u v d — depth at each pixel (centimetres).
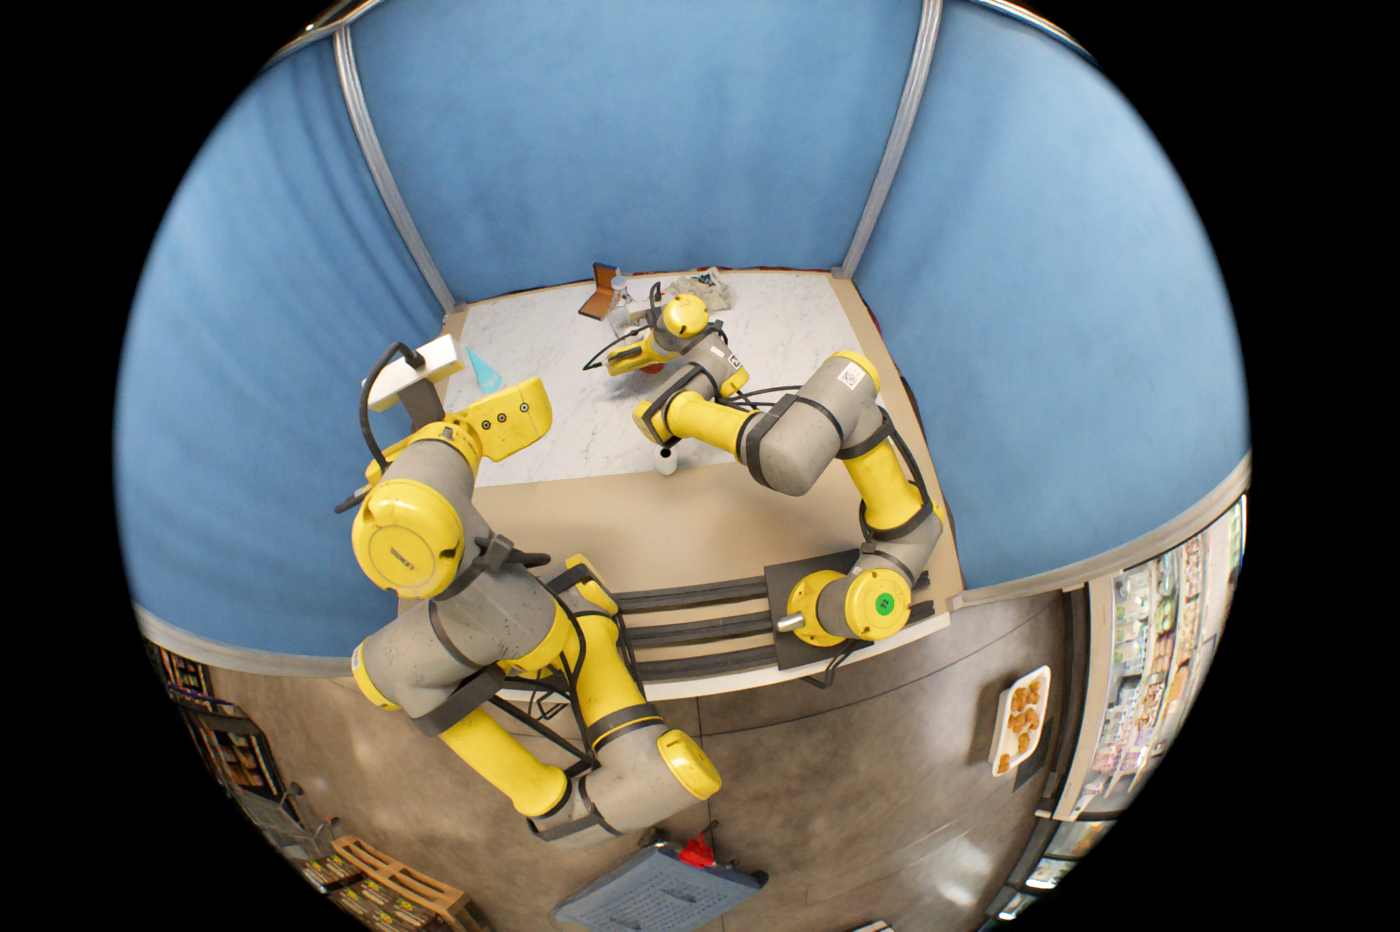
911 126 45.7
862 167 62.6
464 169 52.9
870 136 53.9
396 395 23.2
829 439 33.7
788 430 33.5
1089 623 94.0
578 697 29.8
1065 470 34.9
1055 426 36.4
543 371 78.0
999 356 47.7
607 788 21.3
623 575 61.6
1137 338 16.1
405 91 28.2
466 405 74.5
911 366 76.4
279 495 30.3
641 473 69.1
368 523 13.0
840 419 34.3
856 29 27.4
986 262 44.7
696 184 68.5
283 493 31.2
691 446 71.2
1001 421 48.9
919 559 40.3
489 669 21.0
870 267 83.8
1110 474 24.7
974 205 41.1
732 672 55.0
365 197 42.0
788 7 25.7
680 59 39.3
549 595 23.9
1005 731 89.8
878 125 50.5
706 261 91.7
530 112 45.3
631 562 62.5
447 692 18.8
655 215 75.5
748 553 63.4
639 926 52.4
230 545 17.6
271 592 24.3
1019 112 17.9
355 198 39.2
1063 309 30.0
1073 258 24.5
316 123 16.6
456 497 18.0
